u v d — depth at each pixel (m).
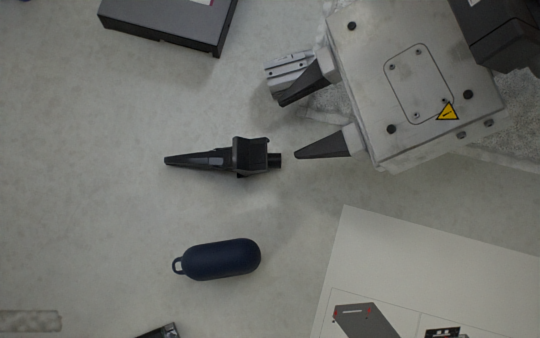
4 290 0.458
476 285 0.465
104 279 0.461
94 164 0.481
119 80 0.497
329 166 0.484
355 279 0.464
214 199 0.476
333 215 0.476
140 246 0.467
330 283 0.463
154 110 0.492
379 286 0.464
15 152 0.481
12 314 0.454
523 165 0.483
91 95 0.493
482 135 0.395
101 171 0.480
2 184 0.476
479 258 0.470
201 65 0.501
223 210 0.475
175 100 0.494
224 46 0.505
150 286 0.461
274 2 0.515
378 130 0.397
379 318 0.458
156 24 0.480
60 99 0.492
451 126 0.374
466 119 0.371
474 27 0.298
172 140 0.486
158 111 0.491
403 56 0.400
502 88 0.498
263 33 0.508
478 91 0.371
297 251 0.469
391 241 0.471
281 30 0.509
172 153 0.484
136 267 0.464
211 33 0.479
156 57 0.502
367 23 0.418
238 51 0.504
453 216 0.477
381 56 0.408
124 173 0.480
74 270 0.462
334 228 0.473
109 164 0.481
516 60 0.302
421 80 0.390
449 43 0.387
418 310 0.460
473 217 0.478
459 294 0.464
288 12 0.513
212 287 0.461
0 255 0.463
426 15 0.399
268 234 0.471
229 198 0.477
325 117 0.489
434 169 0.486
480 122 0.372
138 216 0.472
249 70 0.501
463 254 0.470
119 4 0.483
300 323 0.457
